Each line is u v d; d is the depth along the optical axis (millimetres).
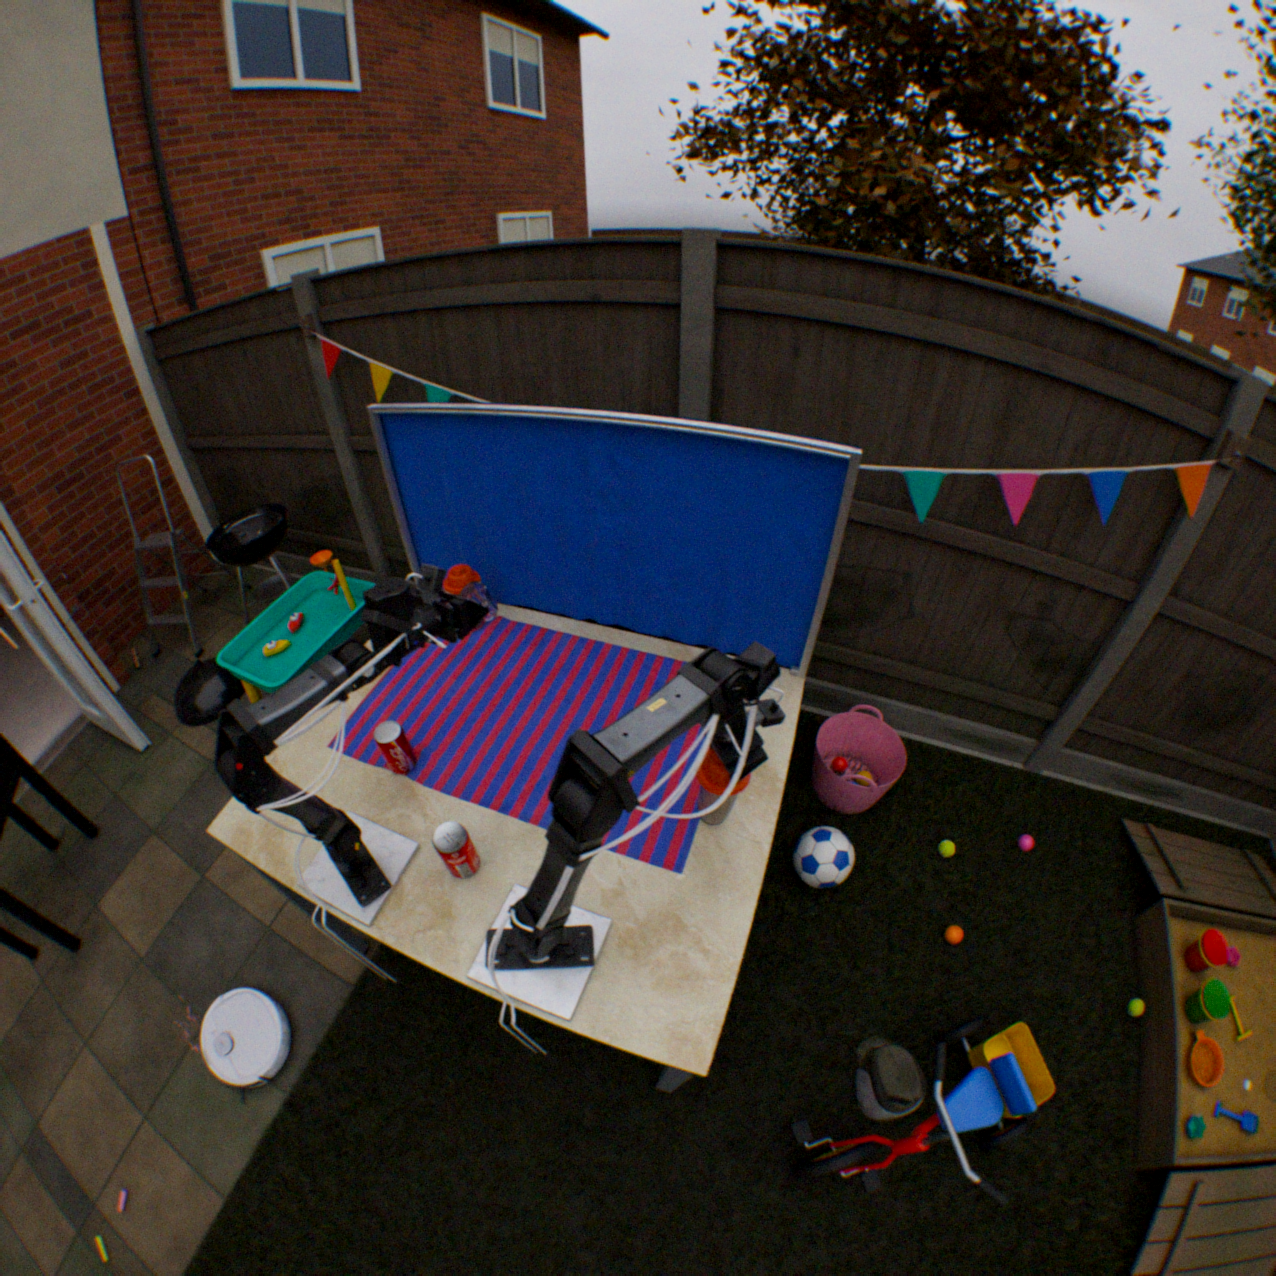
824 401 1564
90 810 2032
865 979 1573
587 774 672
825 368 1490
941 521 1651
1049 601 1641
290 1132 1215
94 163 1518
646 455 1132
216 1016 1395
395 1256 981
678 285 1460
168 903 1745
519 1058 1454
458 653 1459
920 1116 1225
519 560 1480
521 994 836
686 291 1443
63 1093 1103
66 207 1526
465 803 1128
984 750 2176
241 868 1889
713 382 1665
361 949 1648
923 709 2200
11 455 1871
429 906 963
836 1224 1032
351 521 2831
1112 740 1850
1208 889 1386
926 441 1506
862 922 1718
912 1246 911
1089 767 1967
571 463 1215
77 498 2364
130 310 2230
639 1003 835
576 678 1379
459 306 1768
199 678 2461
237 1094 1273
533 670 1404
